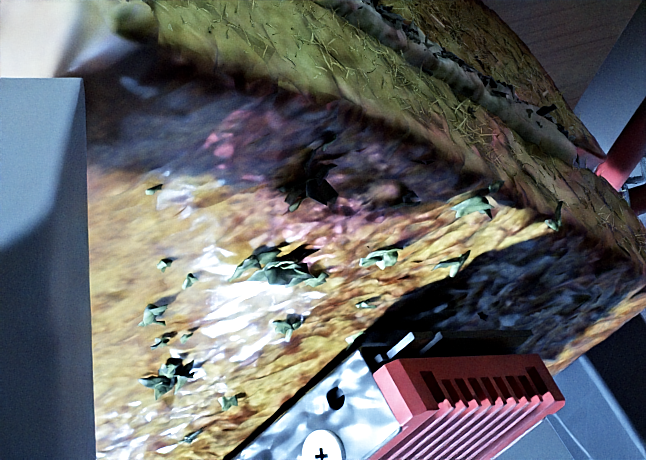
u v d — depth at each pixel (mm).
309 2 159
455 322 199
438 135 163
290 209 156
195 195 145
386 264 174
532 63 233
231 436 197
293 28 148
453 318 198
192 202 146
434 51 187
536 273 197
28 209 85
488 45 224
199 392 182
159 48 123
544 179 197
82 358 111
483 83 196
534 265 195
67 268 96
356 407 182
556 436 473
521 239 189
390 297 186
